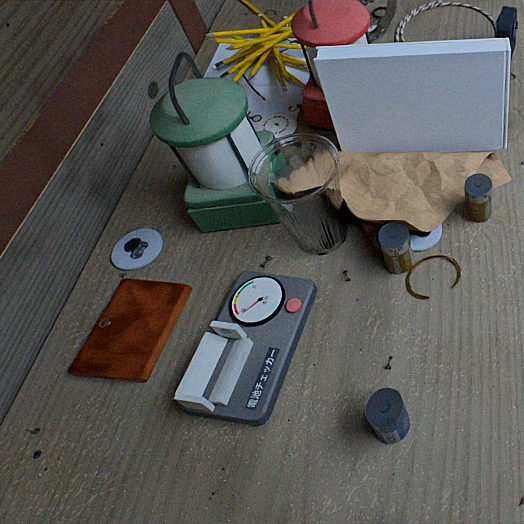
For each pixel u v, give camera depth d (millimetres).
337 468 509
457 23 962
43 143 591
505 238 674
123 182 728
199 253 656
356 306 614
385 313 609
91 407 541
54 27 611
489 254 659
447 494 496
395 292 625
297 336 577
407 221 674
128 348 568
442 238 673
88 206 663
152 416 537
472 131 736
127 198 708
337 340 588
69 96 629
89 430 528
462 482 502
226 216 656
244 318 575
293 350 571
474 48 639
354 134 720
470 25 958
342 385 558
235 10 980
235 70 827
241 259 651
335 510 487
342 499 493
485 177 661
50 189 605
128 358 561
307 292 601
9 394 551
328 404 546
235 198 634
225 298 618
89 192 665
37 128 583
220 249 660
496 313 610
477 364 573
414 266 643
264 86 849
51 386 554
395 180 717
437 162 719
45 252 597
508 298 622
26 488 496
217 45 915
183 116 550
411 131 725
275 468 508
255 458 514
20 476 502
